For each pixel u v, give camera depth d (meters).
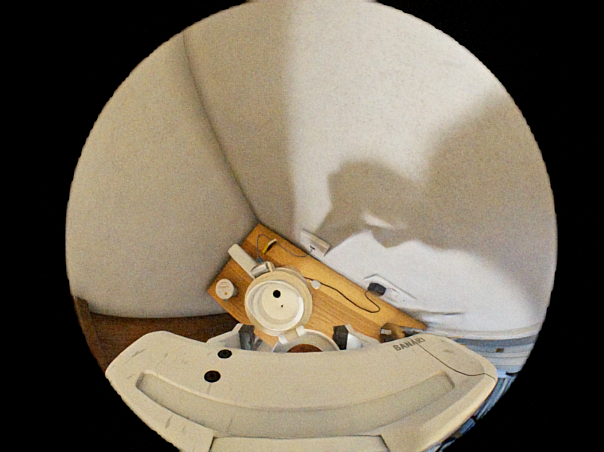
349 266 0.444
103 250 0.118
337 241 0.353
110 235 0.130
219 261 0.524
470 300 0.200
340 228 0.298
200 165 0.268
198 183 0.290
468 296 0.197
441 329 0.423
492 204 0.082
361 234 0.271
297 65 0.086
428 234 0.171
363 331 0.487
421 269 0.239
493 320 0.176
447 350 0.054
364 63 0.065
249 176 0.330
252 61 0.090
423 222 0.163
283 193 0.311
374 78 0.073
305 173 0.221
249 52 0.079
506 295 0.118
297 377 0.054
